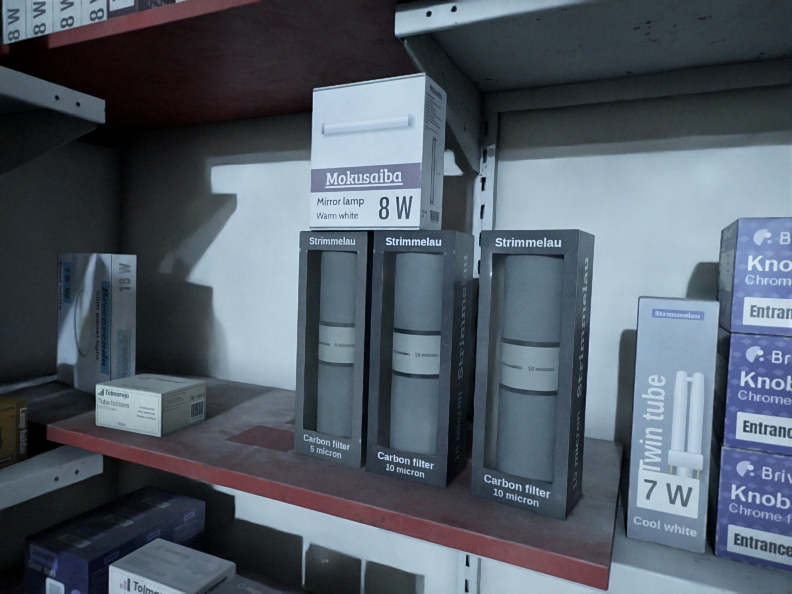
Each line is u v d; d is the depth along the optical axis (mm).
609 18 529
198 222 1034
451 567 829
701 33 556
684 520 467
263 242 968
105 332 808
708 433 457
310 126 916
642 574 436
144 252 1101
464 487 535
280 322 957
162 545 773
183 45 635
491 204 764
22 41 684
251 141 972
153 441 640
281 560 972
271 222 958
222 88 785
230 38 610
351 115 561
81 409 766
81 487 1082
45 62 710
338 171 571
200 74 730
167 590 677
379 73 702
